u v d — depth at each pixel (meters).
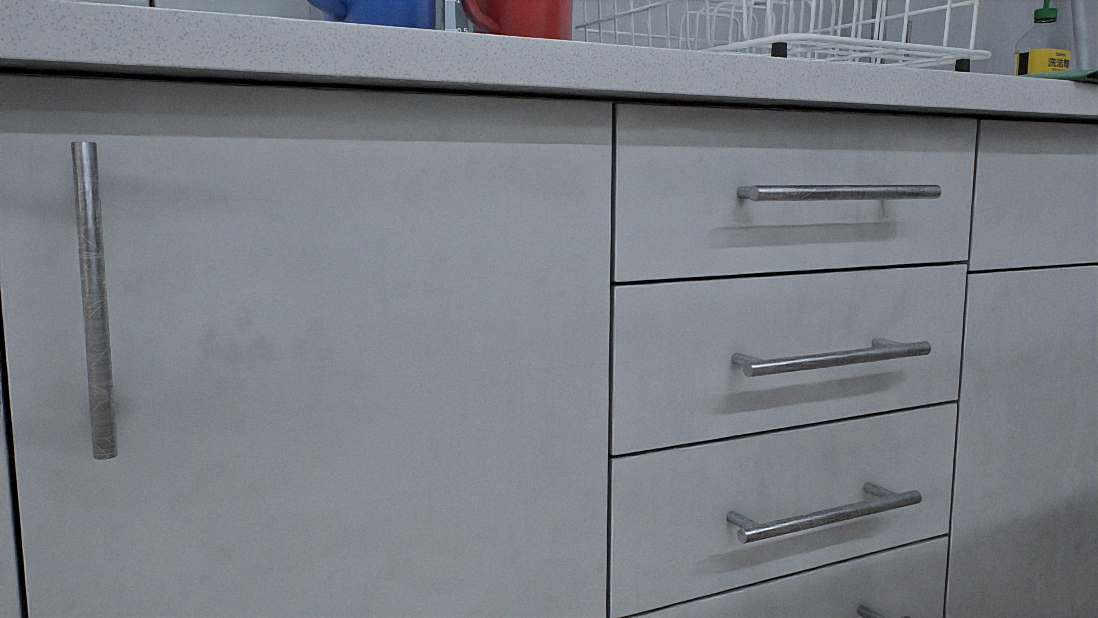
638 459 0.709
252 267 0.556
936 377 0.857
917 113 0.828
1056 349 0.936
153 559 0.551
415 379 0.615
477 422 0.640
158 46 0.480
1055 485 0.966
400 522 0.623
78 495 0.528
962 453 0.889
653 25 1.317
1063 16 1.730
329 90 0.564
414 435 0.620
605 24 1.280
